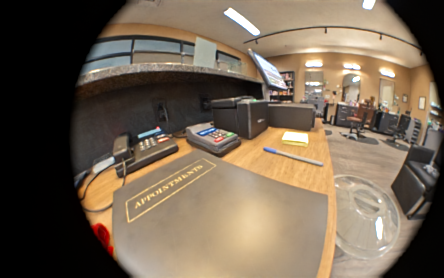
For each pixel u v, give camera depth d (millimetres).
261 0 990
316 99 2502
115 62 1143
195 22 1343
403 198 333
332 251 53
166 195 101
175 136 370
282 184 129
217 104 351
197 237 63
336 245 177
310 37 2108
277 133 385
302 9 1105
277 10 1246
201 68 350
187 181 132
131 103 248
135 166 154
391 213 152
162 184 118
